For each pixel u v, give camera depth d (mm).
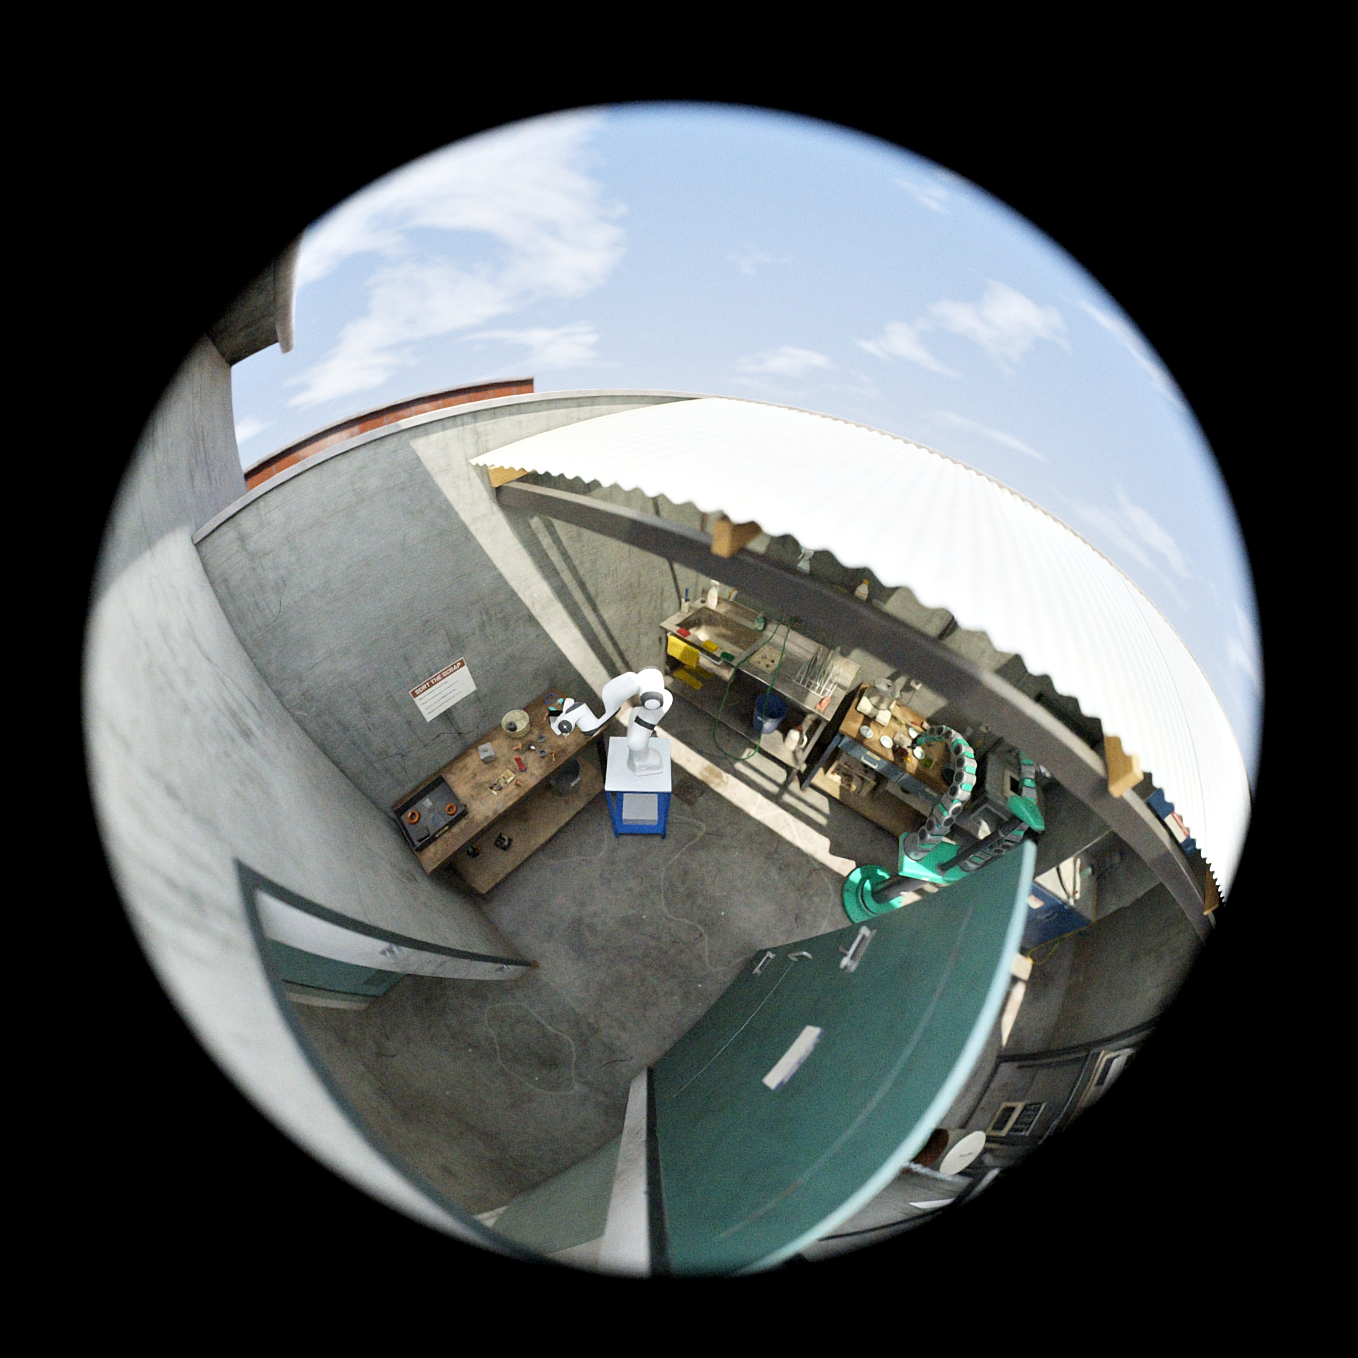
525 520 1551
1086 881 1182
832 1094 334
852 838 2557
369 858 978
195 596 352
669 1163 350
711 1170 263
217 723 387
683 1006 1694
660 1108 749
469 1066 1170
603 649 2609
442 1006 1441
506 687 2020
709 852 2476
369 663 1230
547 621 2032
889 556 560
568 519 1127
